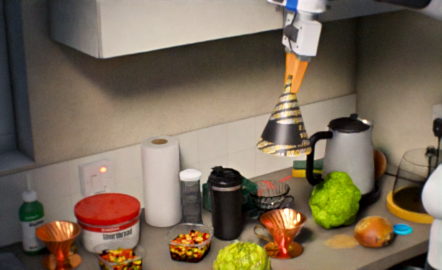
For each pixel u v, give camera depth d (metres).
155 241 2.132
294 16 1.837
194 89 2.333
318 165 2.529
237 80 2.411
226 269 1.848
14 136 2.193
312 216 2.260
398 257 2.055
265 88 2.478
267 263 1.880
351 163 2.284
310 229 2.184
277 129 1.898
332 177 2.155
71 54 2.085
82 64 2.111
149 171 2.163
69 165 2.162
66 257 1.989
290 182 2.491
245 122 2.462
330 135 2.291
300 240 2.124
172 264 2.012
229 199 2.089
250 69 2.427
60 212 2.184
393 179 2.495
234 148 2.465
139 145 2.272
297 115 1.905
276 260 2.023
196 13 1.912
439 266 1.822
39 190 2.130
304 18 1.827
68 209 2.196
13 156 2.154
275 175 2.546
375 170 2.429
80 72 2.114
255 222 2.232
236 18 1.980
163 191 2.175
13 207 2.098
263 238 2.139
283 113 1.897
